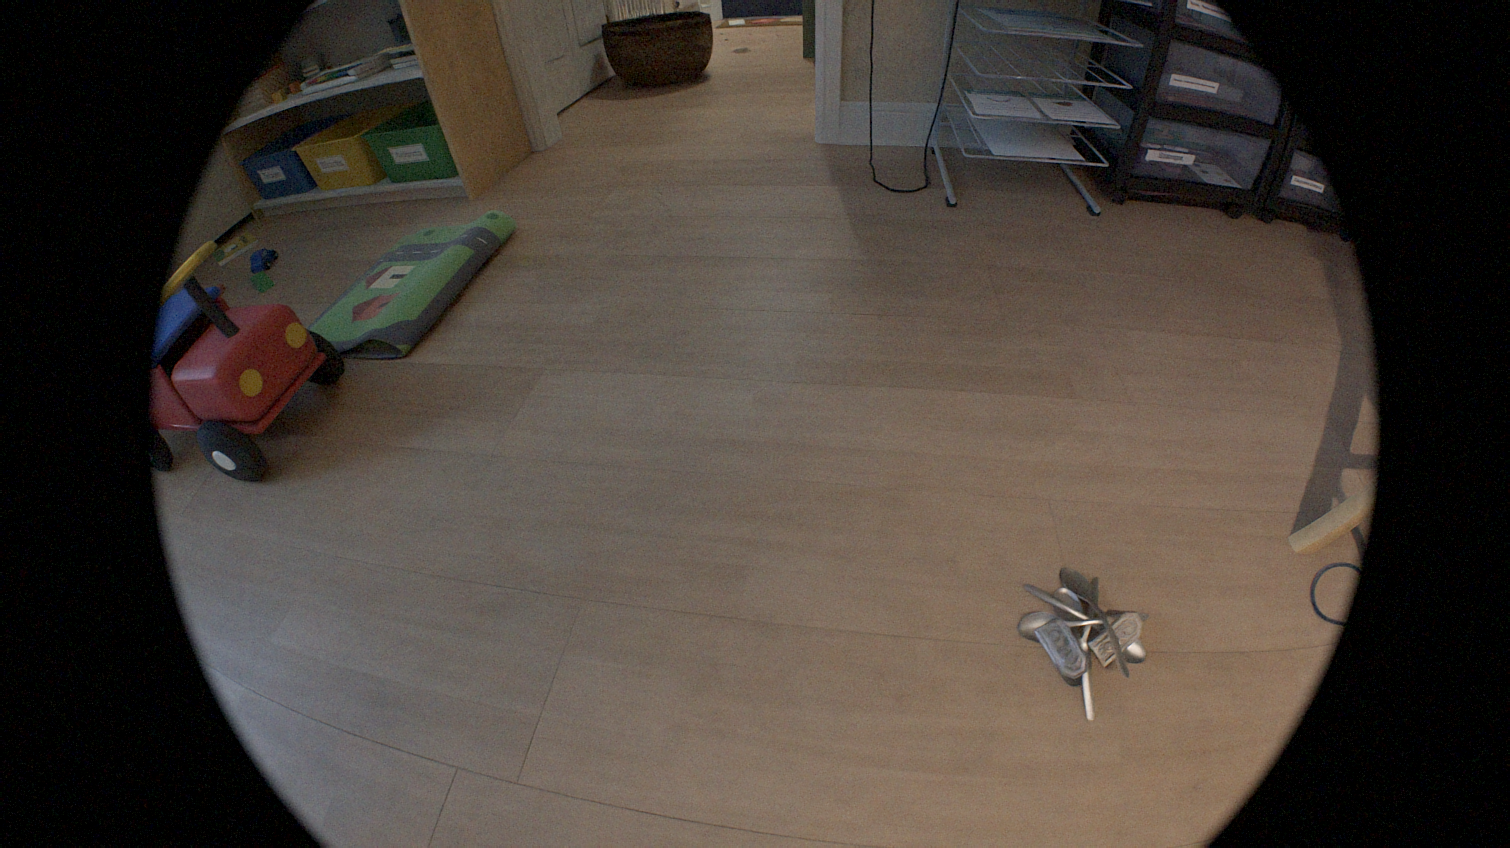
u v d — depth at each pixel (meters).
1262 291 0.961
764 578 0.597
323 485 0.724
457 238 1.162
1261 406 0.740
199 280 1.309
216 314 0.644
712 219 1.250
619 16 2.452
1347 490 0.616
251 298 1.168
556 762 0.470
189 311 0.676
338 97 1.612
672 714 0.500
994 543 0.612
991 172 1.391
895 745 0.470
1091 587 0.554
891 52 1.400
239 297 1.182
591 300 1.027
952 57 1.383
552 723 0.496
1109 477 0.668
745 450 0.734
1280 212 1.235
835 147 1.564
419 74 1.212
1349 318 0.897
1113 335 0.874
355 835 0.412
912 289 0.996
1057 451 0.704
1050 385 0.795
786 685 0.515
